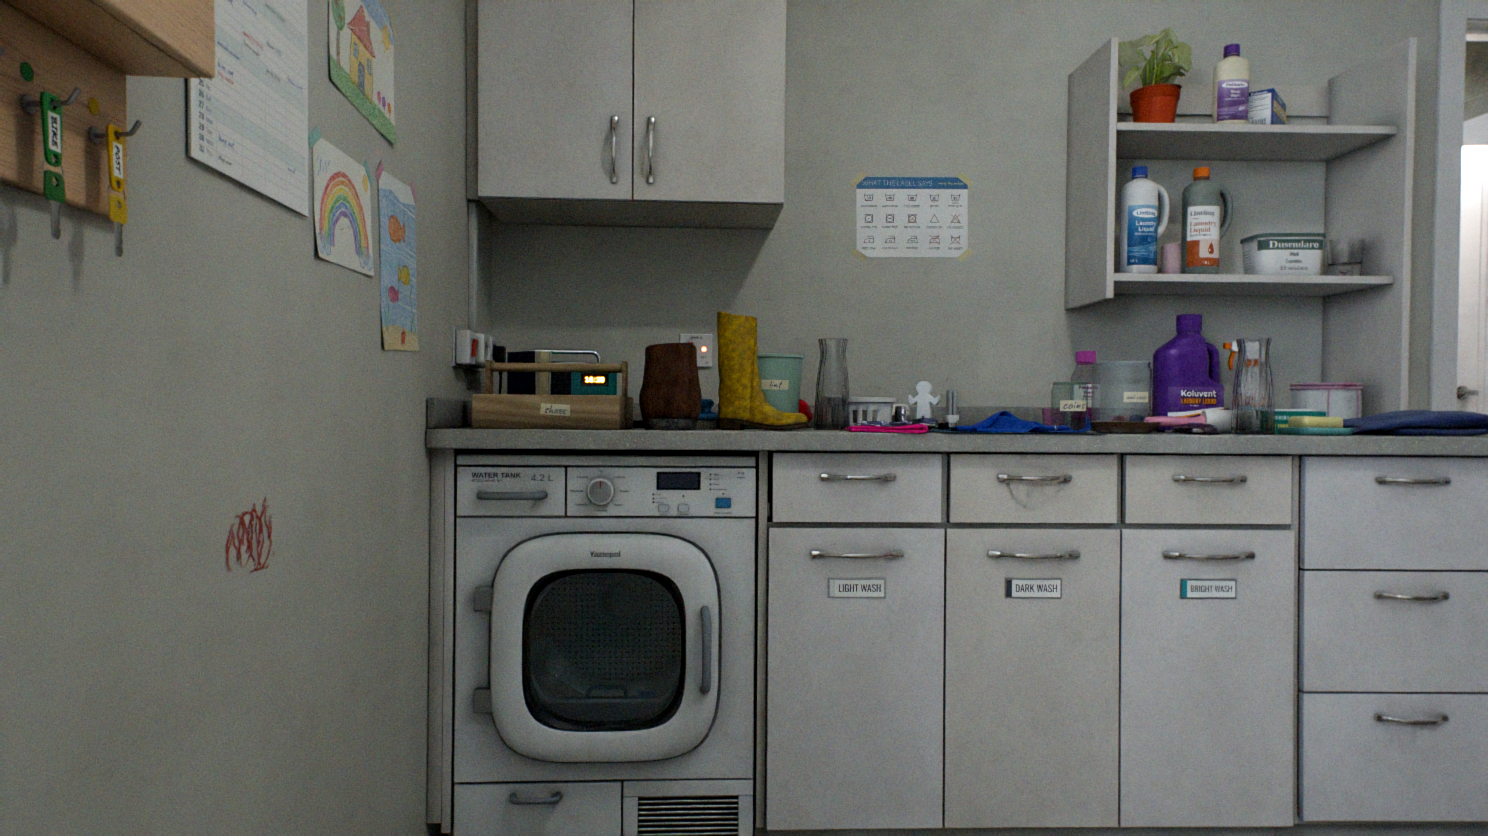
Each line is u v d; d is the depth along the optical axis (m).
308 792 1.348
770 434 1.947
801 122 2.594
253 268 1.161
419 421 1.877
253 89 1.146
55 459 0.806
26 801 0.778
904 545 1.986
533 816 1.967
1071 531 2.005
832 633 1.980
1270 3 2.659
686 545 1.949
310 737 1.352
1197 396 2.390
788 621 1.975
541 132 2.238
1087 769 2.011
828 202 2.601
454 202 2.147
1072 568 2.006
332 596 1.427
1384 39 2.676
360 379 1.539
